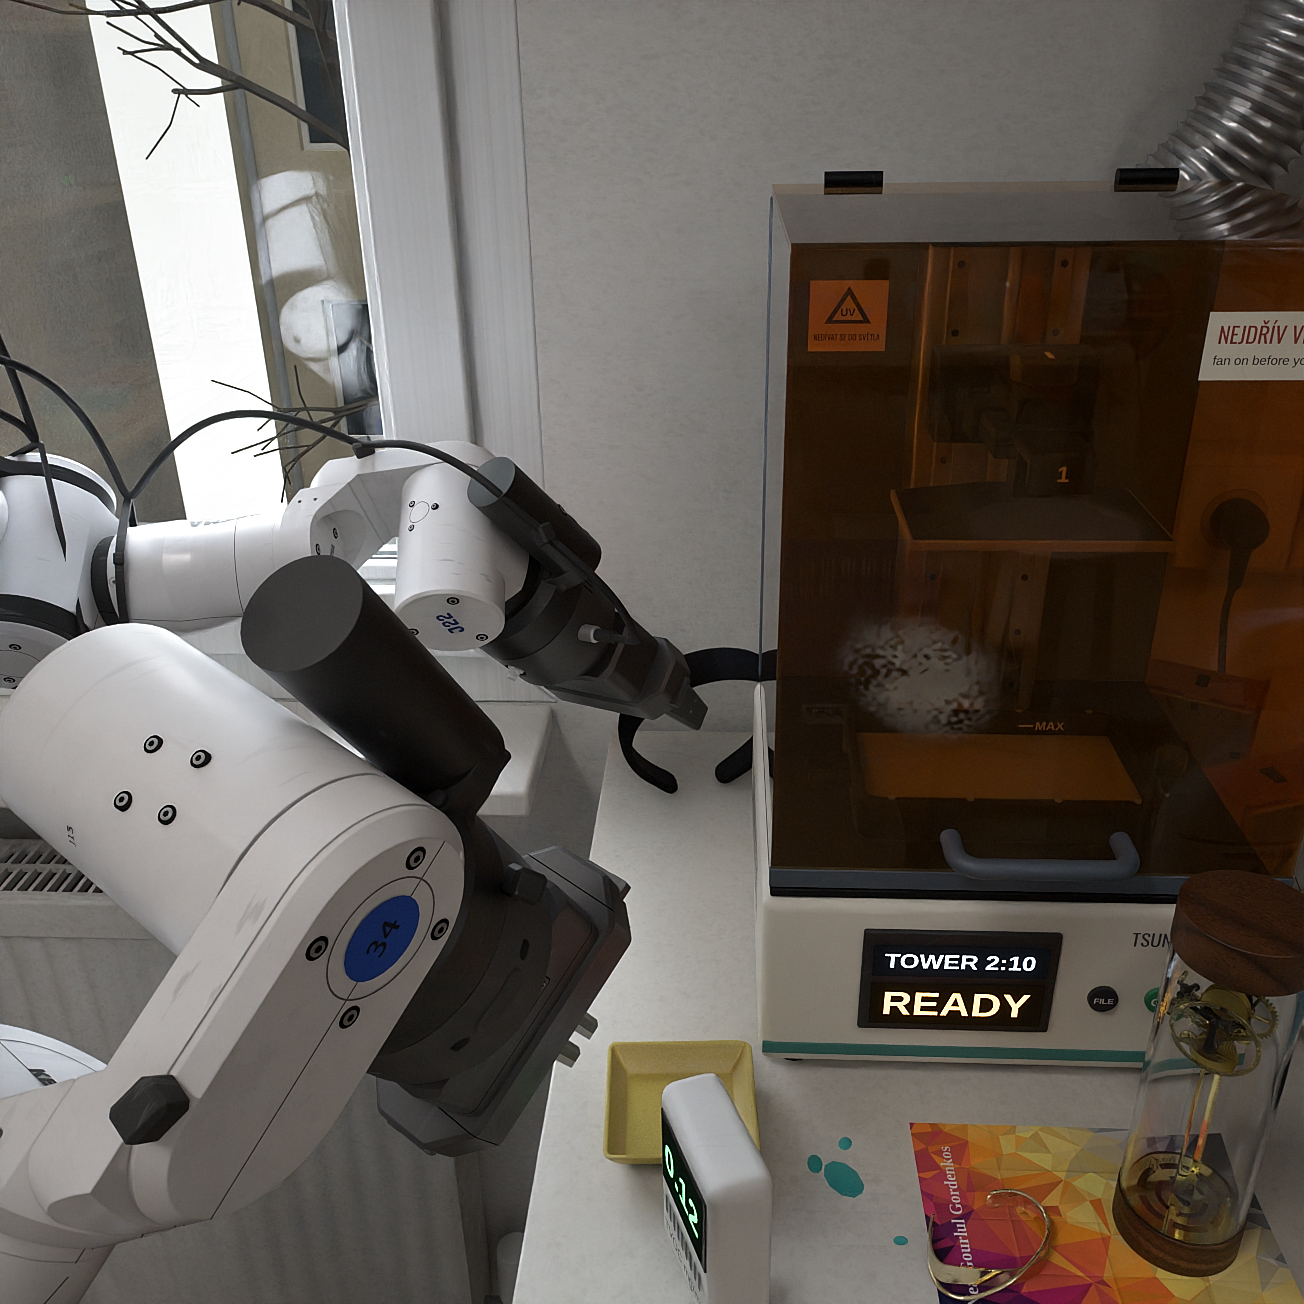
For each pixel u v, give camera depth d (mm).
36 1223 268
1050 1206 648
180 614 741
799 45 870
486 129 905
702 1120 571
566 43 877
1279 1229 634
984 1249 625
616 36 874
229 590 735
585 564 718
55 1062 323
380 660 312
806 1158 679
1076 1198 652
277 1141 291
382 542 798
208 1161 273
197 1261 1313
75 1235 274
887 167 903
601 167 913
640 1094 716
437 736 344
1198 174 807
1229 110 793
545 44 878
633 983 809
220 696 314
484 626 723
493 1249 1450
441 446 750
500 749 378
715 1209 538
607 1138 669
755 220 924
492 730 375
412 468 747
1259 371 542
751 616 1069
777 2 859
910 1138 691
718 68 879
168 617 742
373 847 277
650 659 856
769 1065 742
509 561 739
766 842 732
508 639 770
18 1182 266
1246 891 559
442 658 1103
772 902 683
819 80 879
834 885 676
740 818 981
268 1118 285
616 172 914
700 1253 561
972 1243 629
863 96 883
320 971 278
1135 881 665
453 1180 1235
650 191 919
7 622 687
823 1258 623
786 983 704
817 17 862
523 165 915
